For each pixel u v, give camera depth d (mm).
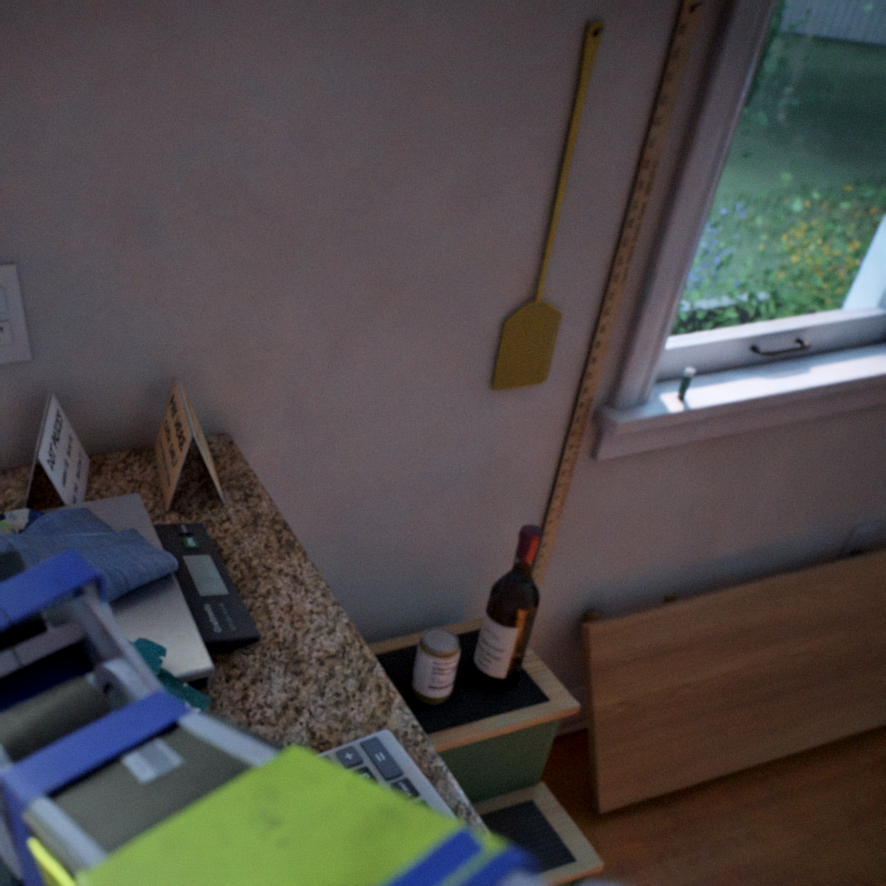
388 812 192
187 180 970
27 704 301
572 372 1322
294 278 1082
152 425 1145
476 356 1246
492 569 1542
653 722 1696
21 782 258
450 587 1535
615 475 1495
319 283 1097
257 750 240
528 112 1048
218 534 987
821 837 1699
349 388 1209
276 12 896
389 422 1268
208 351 1106
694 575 1753
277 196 1013
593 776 1694
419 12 940
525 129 1060
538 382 1302
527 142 1071
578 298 1241
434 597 1538
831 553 1867
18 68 854
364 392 1221
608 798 1698
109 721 281
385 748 710
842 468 1692
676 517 1619
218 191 988
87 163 926
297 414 1208
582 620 1724
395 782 683
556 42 1008
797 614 1751
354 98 973
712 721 1738
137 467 1107
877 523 1845
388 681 799
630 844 1691
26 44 844
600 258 1211
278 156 986
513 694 1380
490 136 1052
